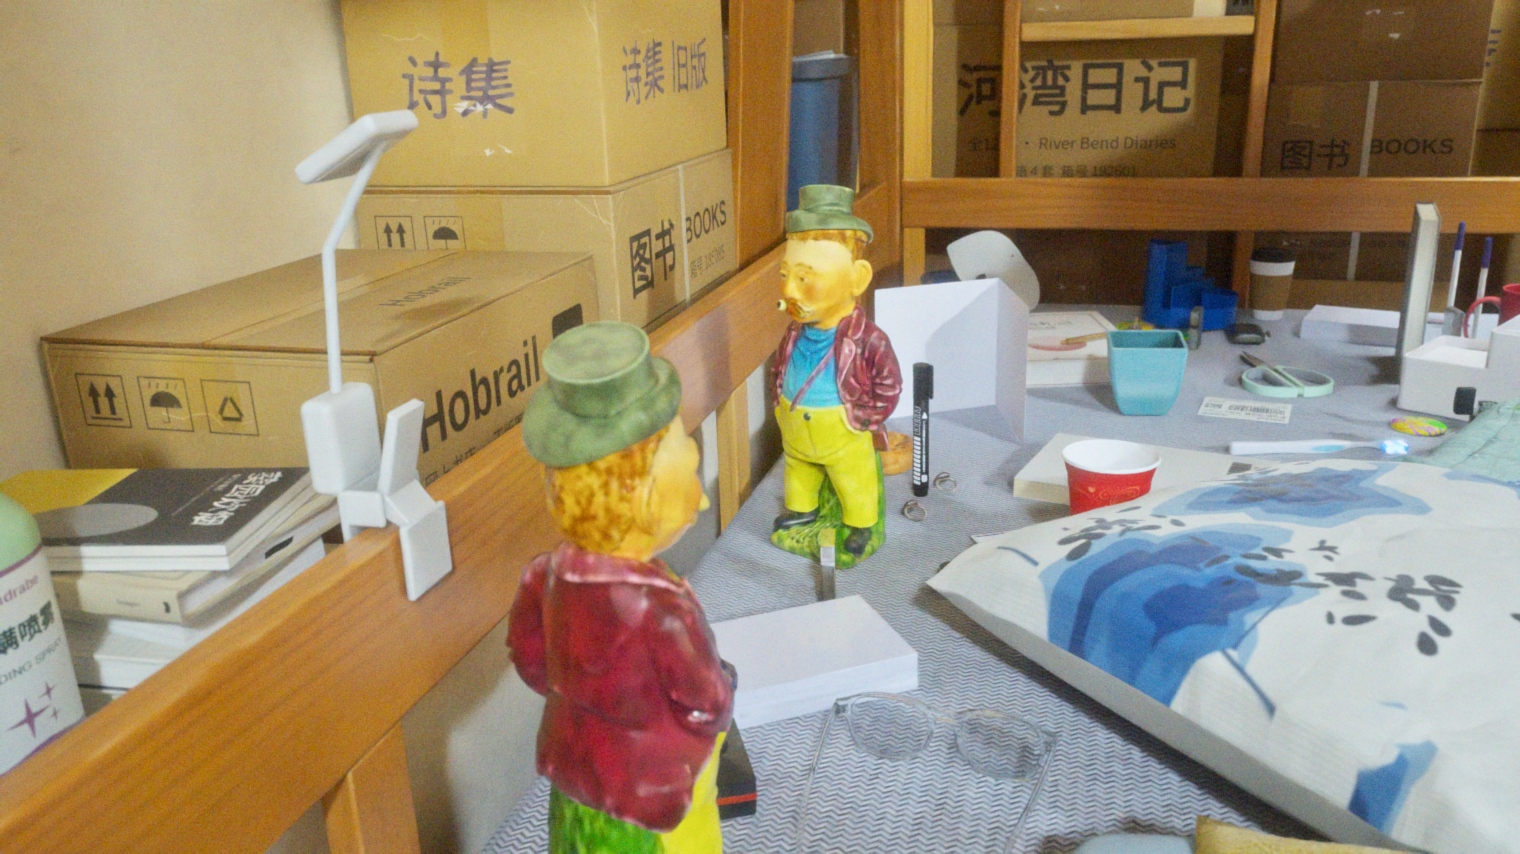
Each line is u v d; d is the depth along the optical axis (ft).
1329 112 6.537
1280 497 2.752
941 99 7.048
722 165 4.602
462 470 2.433
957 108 7.042
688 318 3.662
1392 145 6.505
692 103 4.275
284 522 2.273
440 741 2.786
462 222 3.729
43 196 2.733
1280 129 6.628
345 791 2.049
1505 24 6.975
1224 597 2.340
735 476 4.202
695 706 1.808
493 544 2.475
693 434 4.450
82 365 2.678
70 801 1.461
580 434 1.729
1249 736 2.128
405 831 2.216
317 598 1.917
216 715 1.702
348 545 2.087
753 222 5.113
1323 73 6.488
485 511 2.435
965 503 3.918
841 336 3.342
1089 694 2.539
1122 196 6.536
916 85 11.117
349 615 2.000
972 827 2.338
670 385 1.769
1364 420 4.568
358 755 2.046
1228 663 2.210
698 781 1.916
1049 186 6.619
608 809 1.854
